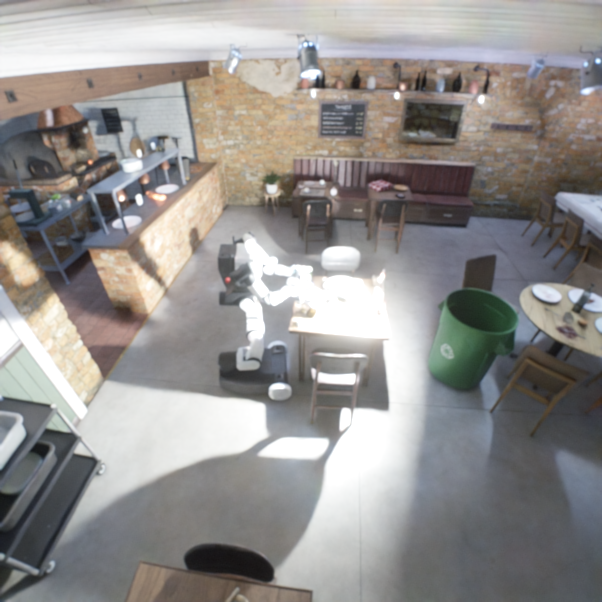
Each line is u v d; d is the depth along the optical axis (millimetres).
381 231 5620
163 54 3620
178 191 4631
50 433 2162
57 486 2204
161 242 4135
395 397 2969
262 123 5601
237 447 2615
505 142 5362
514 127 5153
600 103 4677
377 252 5050
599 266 3765
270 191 5924
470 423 2732
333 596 1838
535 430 2560
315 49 2118
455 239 5384
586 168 5291
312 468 2472
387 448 2585
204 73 4874
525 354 2387
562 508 2156
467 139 5329
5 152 4877
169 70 3842
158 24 1254
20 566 1657
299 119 5497
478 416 2782
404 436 2662
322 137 5573
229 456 2555
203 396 3010
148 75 3419
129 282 3685
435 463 2471
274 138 5739
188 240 4940
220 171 6065
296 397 2993
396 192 5034
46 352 2428
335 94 5180
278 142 5775
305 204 4577
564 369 2188
